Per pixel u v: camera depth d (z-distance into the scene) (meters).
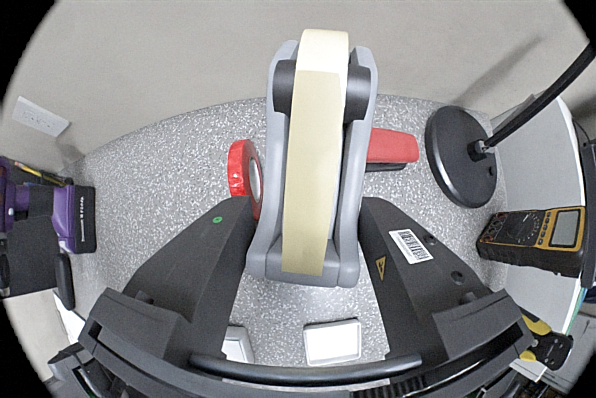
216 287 0.054
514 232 0.150
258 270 0.084
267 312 0.196
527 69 0.092
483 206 0.221
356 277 0.083
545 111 0.117
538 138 0.150
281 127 0.092
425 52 0.138
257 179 0.188
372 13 0.101
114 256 0.188
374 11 0.098
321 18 0.110
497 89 0.162
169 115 0.208
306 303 0.199
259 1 0.086
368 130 0.089
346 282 0.082
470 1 0.055
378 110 0.224
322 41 0.056
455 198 0.205
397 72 0.180
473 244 0.214
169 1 0.058
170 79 0.143
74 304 0.155
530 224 0.131
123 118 0.169
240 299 0.195
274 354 0.190
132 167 0.202
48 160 0.126
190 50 0.116
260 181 0.192
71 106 0.085
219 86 0.182
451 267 0.053
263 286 0.198
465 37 0.099
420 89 0.209
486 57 0.113
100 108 0.125
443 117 0.210
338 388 0.187
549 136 0.124
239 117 0.215
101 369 0.059
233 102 0.216
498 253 0.167
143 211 0.198
